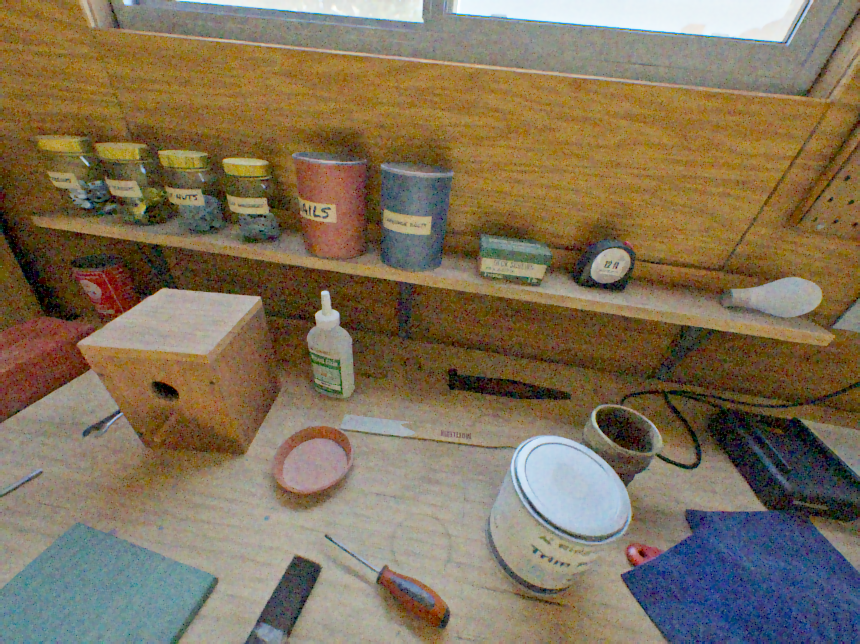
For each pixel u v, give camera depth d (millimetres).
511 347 661
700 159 440
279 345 571
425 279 476
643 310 451
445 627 302
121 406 377
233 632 286
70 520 346
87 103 521
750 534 399
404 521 377
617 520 270
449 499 404
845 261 482
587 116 433
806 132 408
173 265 676
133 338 339
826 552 389
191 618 286
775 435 481
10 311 672
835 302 516
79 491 371
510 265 465
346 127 484
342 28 459
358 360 609
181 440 412
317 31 465
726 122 414
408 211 427
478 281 468
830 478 425
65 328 508
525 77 420
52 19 464
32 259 727
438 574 336
